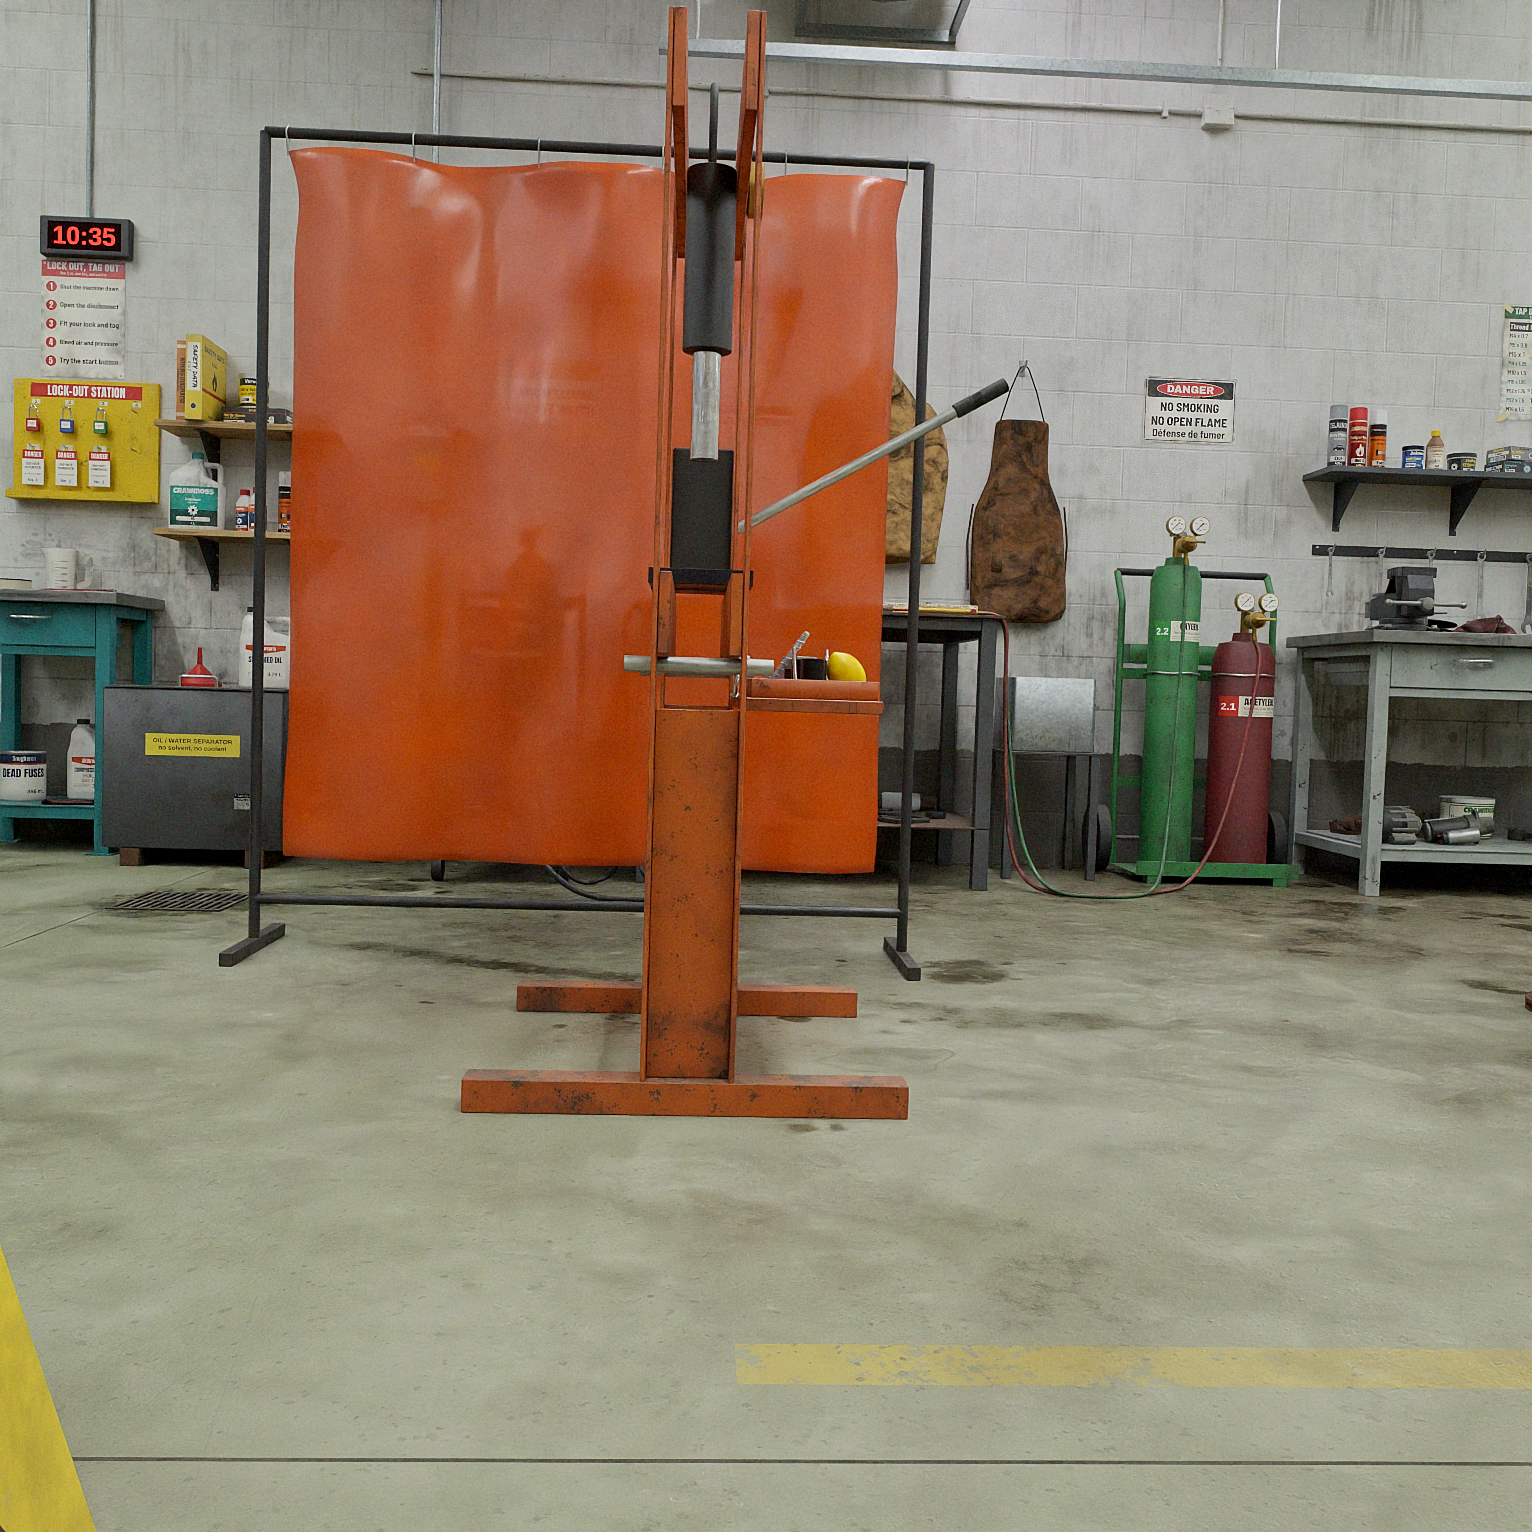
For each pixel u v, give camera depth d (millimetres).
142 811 4624
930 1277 1544
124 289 5198
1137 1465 1176
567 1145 1950
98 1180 1761
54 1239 1574
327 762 3258
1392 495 5469
